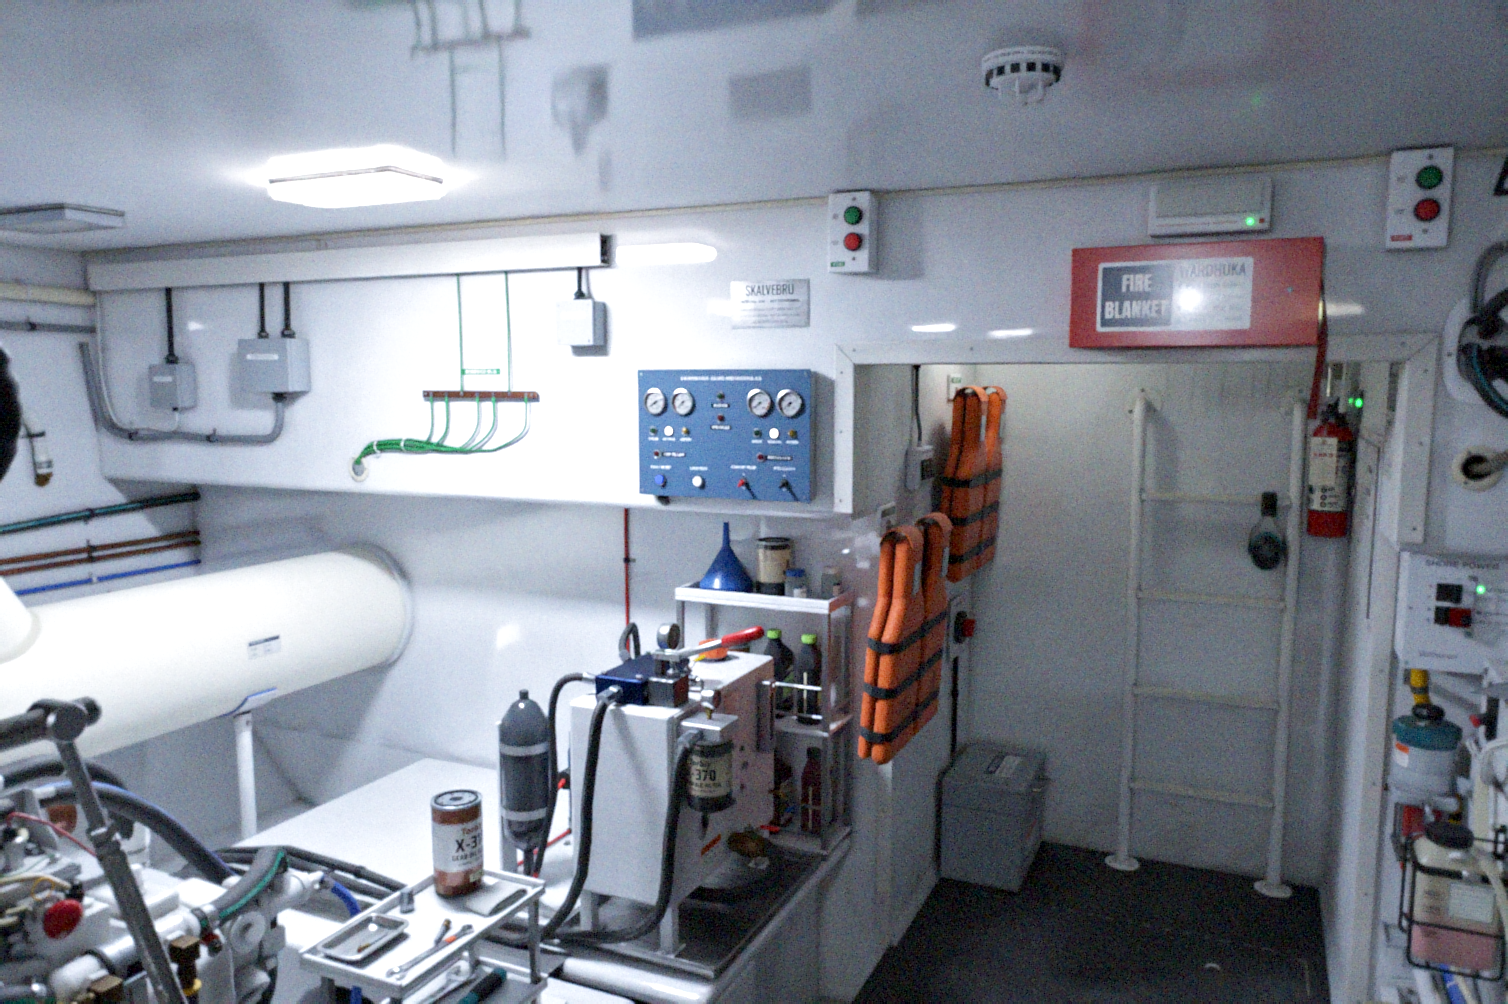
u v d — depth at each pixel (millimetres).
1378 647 2395
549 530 3296
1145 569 3413
